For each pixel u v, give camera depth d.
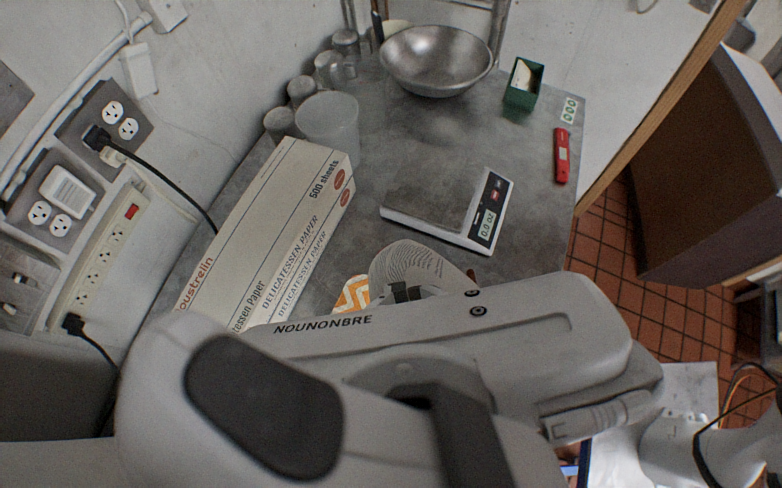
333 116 0.733
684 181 1.028
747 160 0.673
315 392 0.058
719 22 0.463
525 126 0.675
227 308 0.438
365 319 0.161
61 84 0.291
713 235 0.843
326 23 0.793
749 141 0.657
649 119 0.848
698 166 0.937
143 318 0.590
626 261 1.383
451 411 0.057
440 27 0.716
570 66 0.868
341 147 0.691
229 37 0.533
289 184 0.512
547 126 0.672
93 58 0.313
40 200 0.294
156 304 0.584
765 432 0.224
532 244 0.563
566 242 0.558
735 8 0.405
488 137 0.669
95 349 0.479
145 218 0.526
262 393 0.053
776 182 0.553
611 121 0.958
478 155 0.651
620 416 0.084
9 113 0.236
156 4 0.338
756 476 0.236
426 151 0.604
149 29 0.377
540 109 0.694
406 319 0.153
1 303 0.263
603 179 1.198
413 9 0.947
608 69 0.802
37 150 0.294
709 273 1.086
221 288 0.451
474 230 0.550
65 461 0.208
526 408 0.103
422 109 0.717
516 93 0.667
